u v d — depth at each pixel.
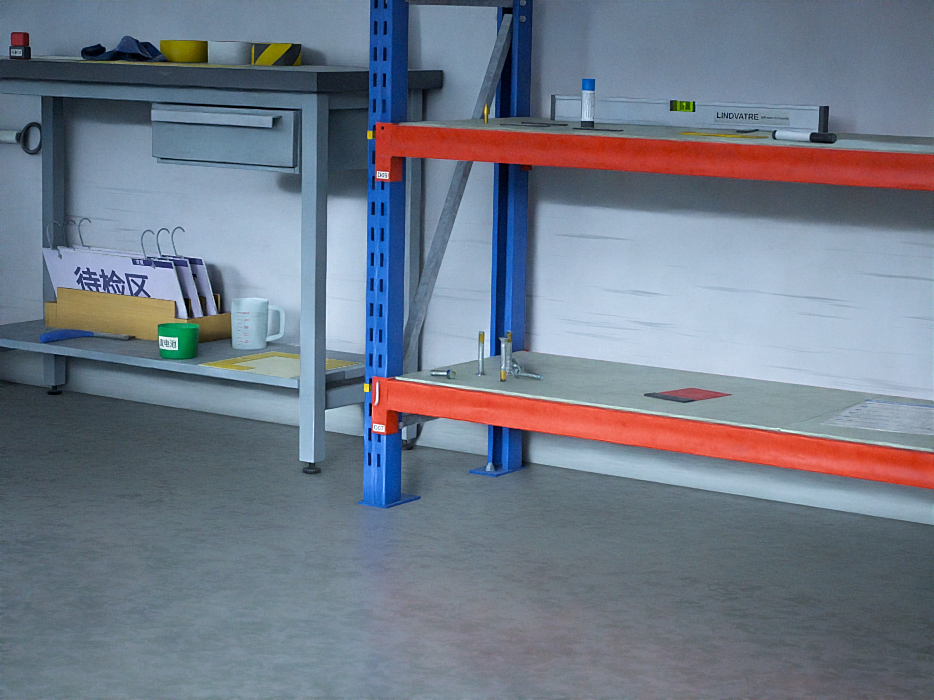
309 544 4.034
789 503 4.463
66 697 3.107
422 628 3.495
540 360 4.567
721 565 3.941
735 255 4.477
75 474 4.598
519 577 3.827
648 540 4.119
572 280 4.707
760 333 4.465
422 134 4.191
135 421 5.205
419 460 4.817
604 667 3.305
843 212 4.331
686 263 4.544
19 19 5.558
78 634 3.422
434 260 4.438
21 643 3.367
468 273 4.859
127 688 3.155
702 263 4.523
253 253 5.205
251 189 5.187
